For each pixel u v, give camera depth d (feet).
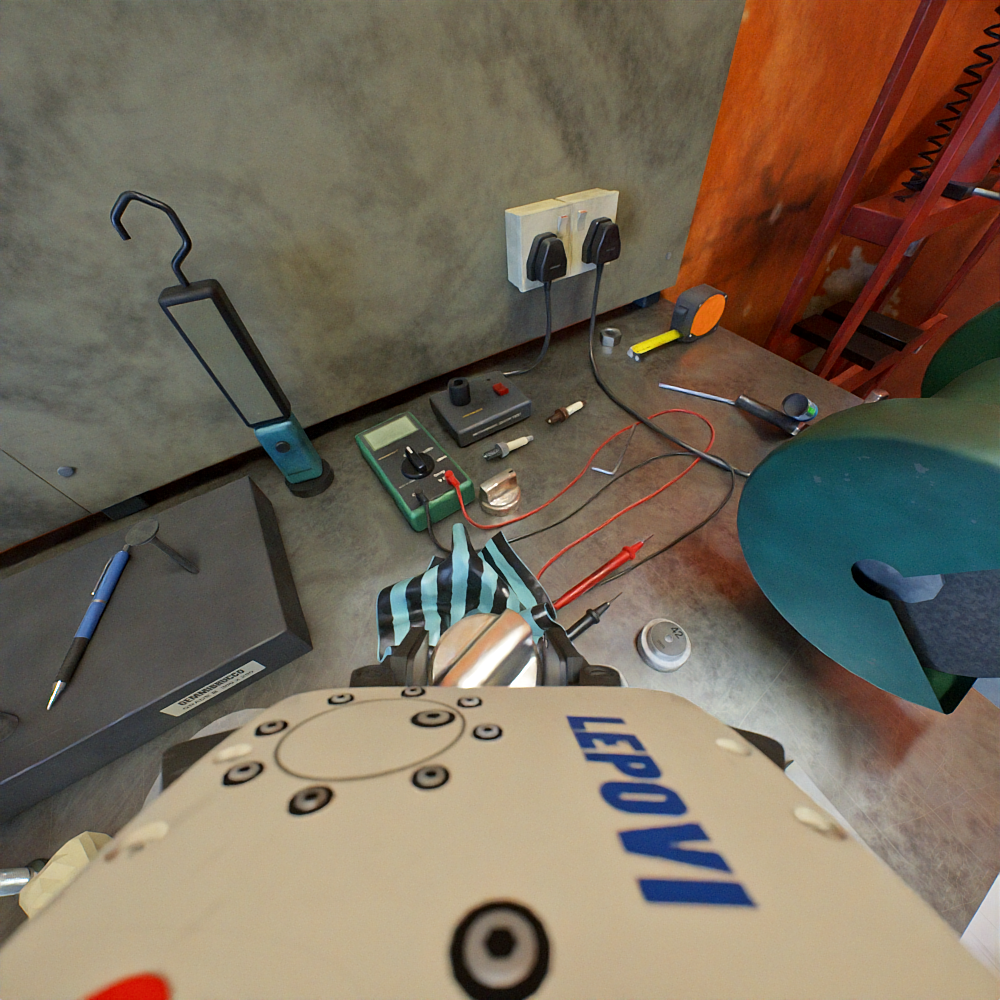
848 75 2.148
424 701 0.263
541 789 0.165
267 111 0.996
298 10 0.911
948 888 0.765
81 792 0.938
